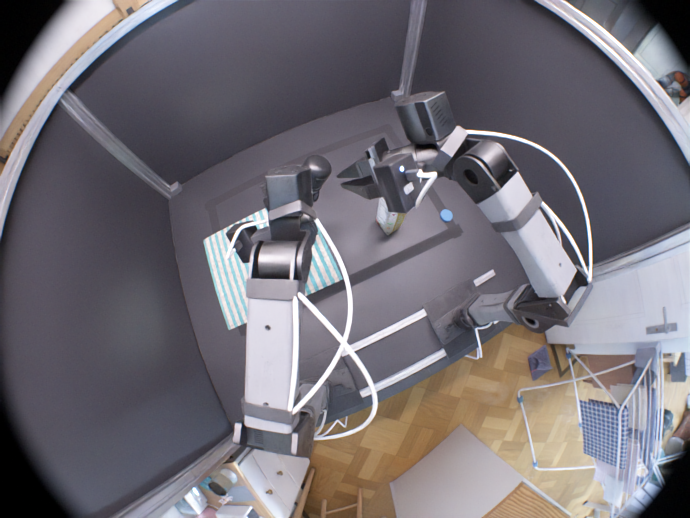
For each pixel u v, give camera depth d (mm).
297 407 230
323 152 889
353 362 693
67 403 154
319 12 488
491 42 428
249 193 850
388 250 781
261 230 388
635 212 280
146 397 376
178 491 252
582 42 198
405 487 1026
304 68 680
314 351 704
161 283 646
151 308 551
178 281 752
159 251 693
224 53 492
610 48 140
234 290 752
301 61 647
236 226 383
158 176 753
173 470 305
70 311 254
